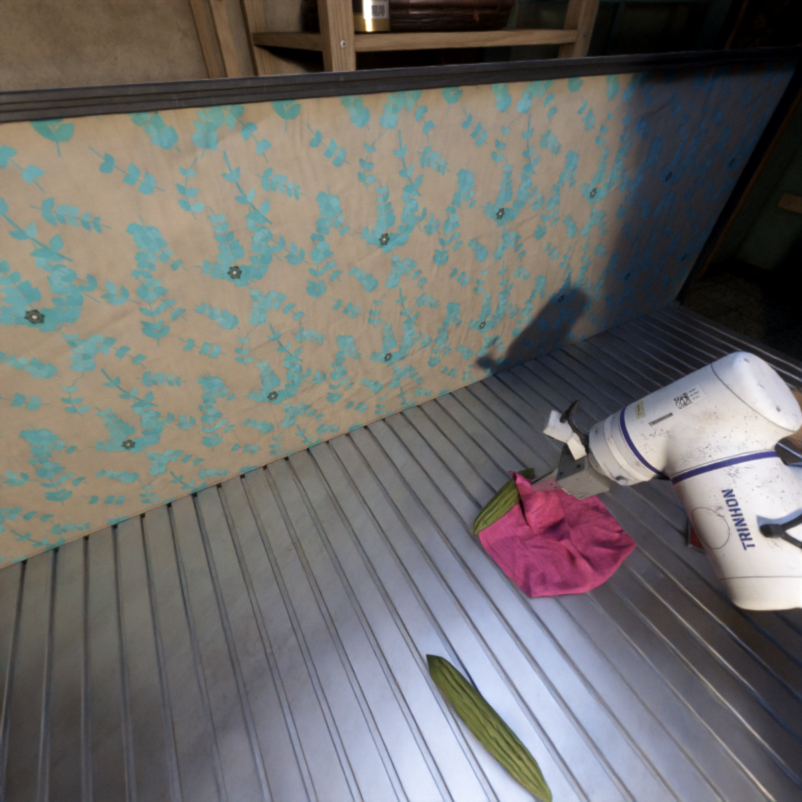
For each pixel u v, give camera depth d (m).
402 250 0.665
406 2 0.752
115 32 0.923
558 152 0.697
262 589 0.637
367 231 0.615
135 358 0.562
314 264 0.606
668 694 0.533
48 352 0.506
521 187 0.704
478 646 0.576
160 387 0.606
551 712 0.520
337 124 0.507
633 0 1.288
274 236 0.553
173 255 0.507
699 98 0.781
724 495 0.407
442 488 0.772
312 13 0.853
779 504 0.385
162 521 0.726
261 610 0.614
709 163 0.919
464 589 0.634
